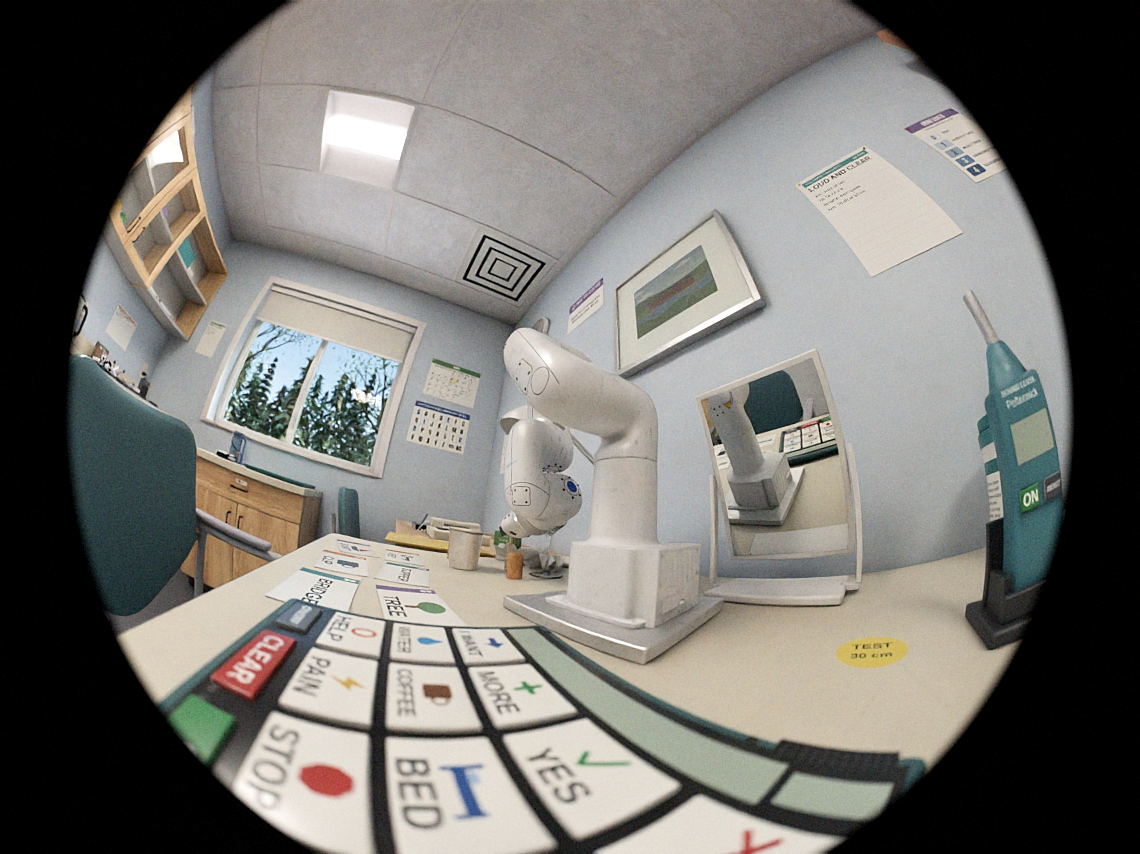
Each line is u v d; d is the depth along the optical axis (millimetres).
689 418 714
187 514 191
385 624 135
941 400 202
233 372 1092
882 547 254
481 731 61
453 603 270
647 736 62
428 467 1784
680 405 751
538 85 706
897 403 284
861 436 341
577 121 891
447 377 2027
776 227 549
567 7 310
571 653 148
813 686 76
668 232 960
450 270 1865
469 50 485
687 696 108
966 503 130
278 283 1306
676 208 944
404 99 655
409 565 412
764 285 578
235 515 716
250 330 1198
